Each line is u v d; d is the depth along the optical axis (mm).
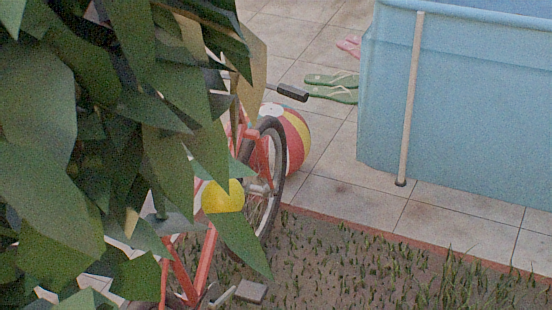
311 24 3941
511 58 2456
